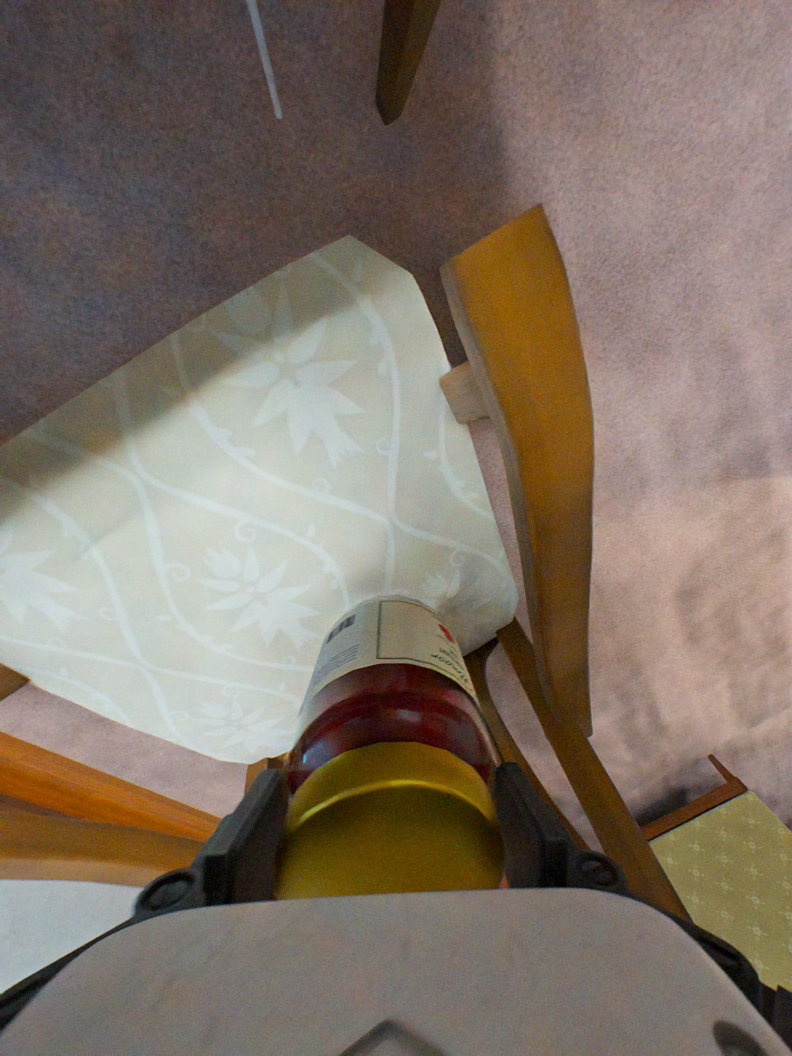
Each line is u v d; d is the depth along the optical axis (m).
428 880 0.096
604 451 0.916
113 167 0.528
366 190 0.595
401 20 0.382
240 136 0.539
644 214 0.690
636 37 0.574
